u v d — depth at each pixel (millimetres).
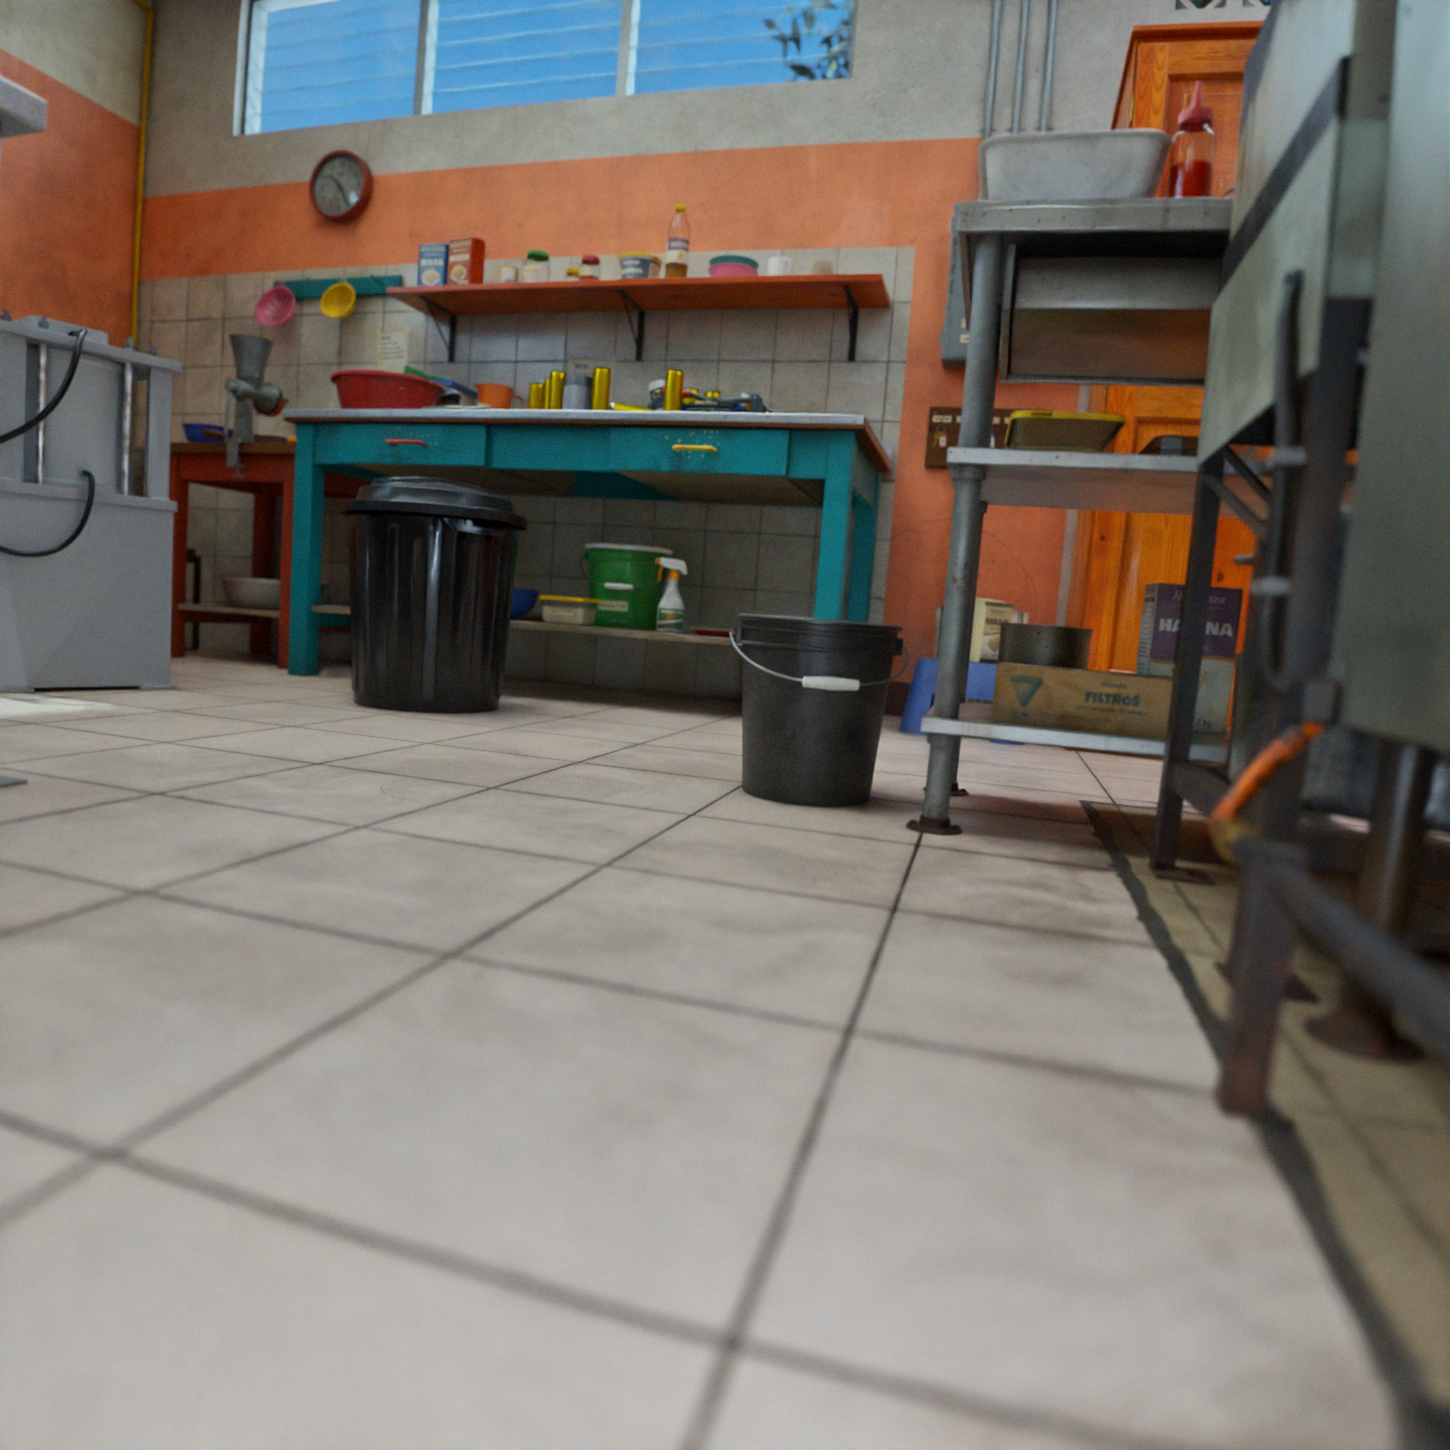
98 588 2313
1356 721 692
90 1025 604
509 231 3560
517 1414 337
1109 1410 357
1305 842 811
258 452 3270
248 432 3311
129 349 2322
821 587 2646
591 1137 529
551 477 3321
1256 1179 528
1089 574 2578
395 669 2371
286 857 1028
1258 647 808
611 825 1309
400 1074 581
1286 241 881
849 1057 654
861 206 3204
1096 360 1585
